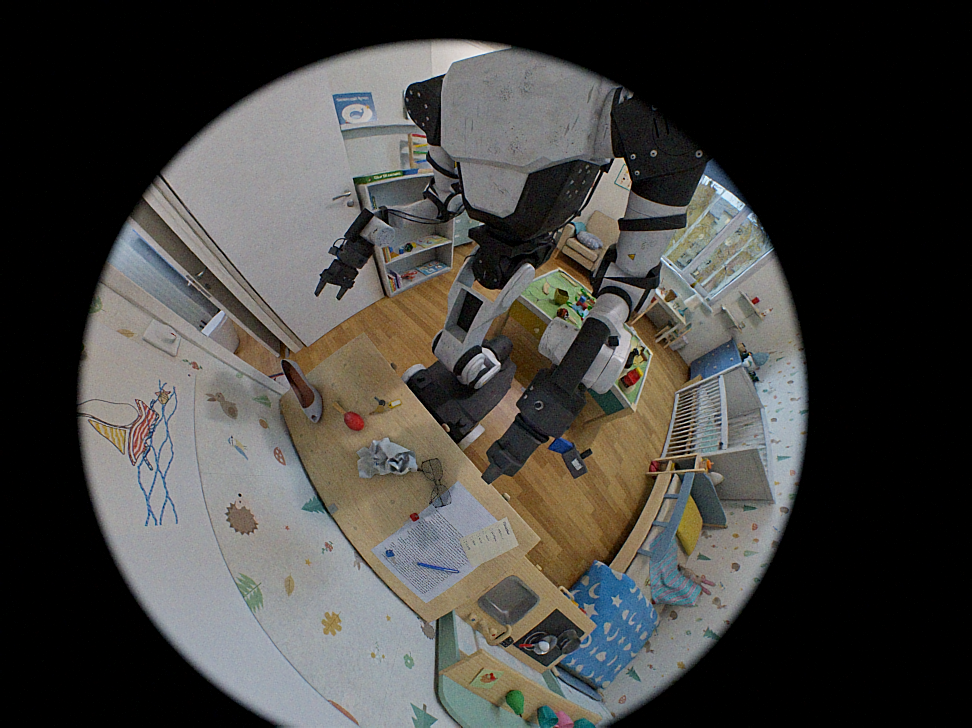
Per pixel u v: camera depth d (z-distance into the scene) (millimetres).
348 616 206
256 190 329
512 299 431
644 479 1024
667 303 1205
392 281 1444
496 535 426
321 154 370
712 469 560
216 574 85
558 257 2109
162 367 128
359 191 686
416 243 1362
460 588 369
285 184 399
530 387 243
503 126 83
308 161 367
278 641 82
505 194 182
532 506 1020
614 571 611
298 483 416
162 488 78
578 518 969
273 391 562
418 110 109
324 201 609
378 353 615
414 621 310
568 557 870
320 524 378
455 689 134
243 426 324
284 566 196
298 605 154
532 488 1062
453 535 428
